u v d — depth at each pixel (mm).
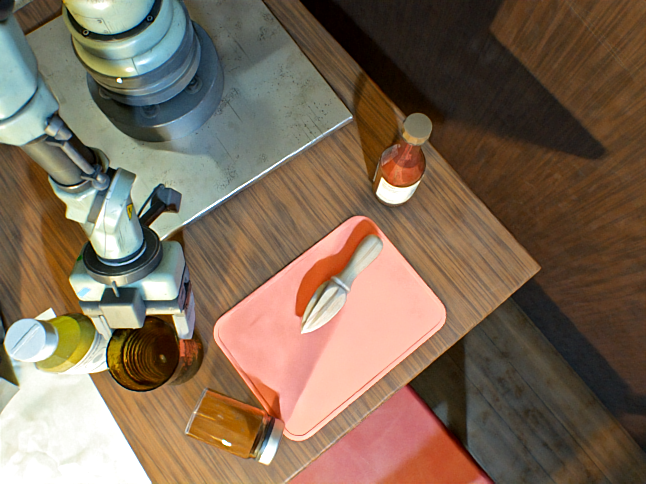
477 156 1066
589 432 1311
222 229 655
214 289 636
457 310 631
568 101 743
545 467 1290
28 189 667
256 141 668
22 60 254
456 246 651
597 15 608
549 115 798
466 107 981
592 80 680
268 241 651
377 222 658
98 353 532
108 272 422
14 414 599
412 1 904
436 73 992
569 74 708
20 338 434
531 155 905
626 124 679
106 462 587
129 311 433
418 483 838
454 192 668
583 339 1190
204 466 587
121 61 536
